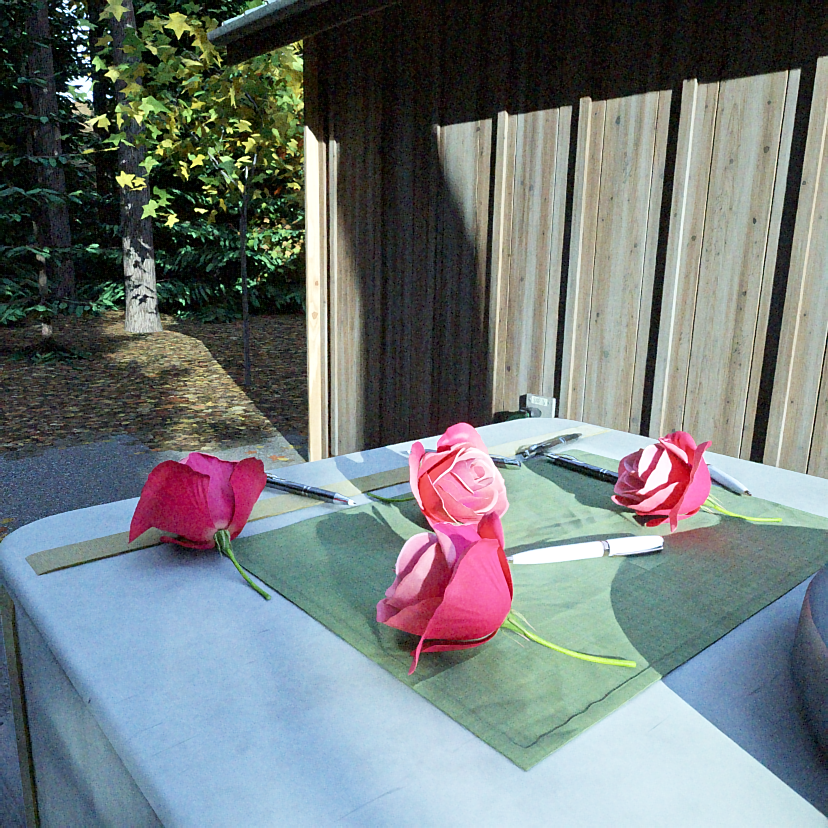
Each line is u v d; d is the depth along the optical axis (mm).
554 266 2799
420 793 314
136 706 368
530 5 2722
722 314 2315
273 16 3251
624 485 647
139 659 410
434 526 412
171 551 555
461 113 3065
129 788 335
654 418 2535
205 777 320
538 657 417
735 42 2173
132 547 555
